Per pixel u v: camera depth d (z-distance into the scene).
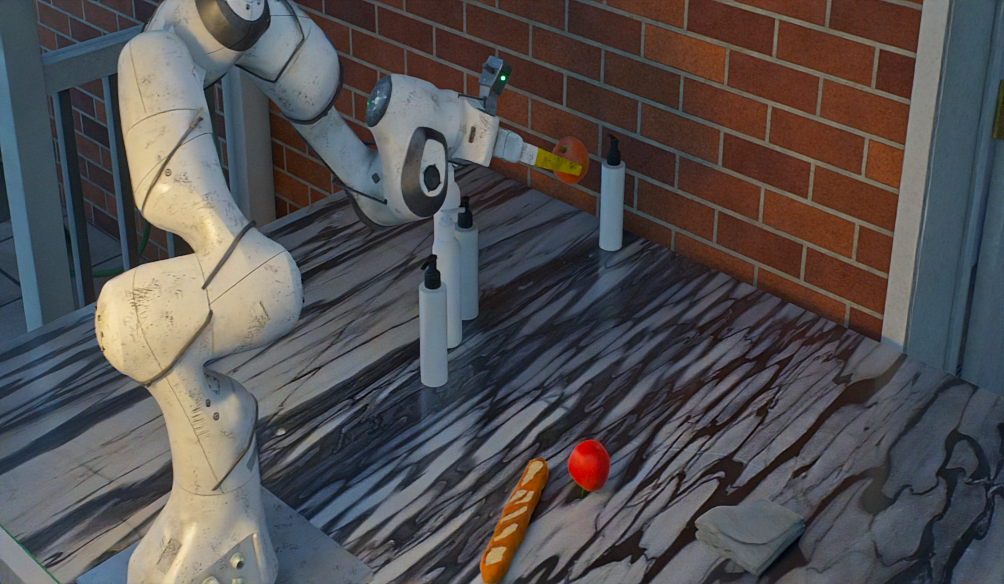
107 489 1.932
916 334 2.362
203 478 1.640
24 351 2.244
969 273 2.491
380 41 3.145
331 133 1.970
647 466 1.990
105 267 4.209
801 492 1.941
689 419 2.093
